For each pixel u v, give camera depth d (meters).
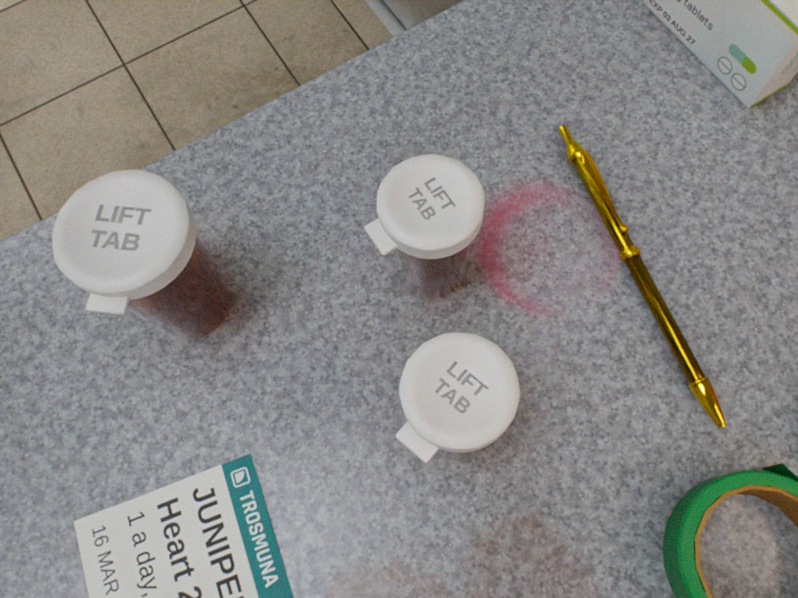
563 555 0.256
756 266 0.294
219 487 0.267
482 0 0.348
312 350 0.286
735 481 0.245
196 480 0.268
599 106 0.324
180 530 0.262
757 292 0.290
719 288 0.291
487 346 0.222
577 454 0.269
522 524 0.260
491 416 0.214
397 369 0.282
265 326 0.290
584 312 0.289
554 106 0.325
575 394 0.277
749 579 0.252
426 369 0.220
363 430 0.274
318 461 0.270
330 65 1.444
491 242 0.301
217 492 0.266
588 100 0.325
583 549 0.257
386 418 0.276
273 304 0.294
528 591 0.252
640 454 0.268
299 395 0.280
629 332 0.285
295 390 0.281
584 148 0.316
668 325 0.277
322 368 0.283
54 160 1.380
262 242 0.304
